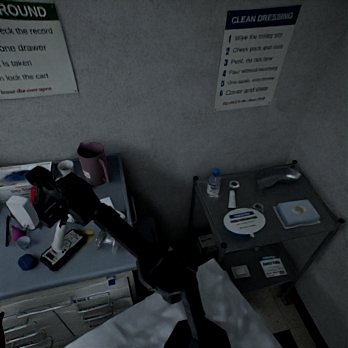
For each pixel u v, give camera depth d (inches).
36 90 41.60
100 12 36.75
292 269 68.38
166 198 67.71
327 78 51.89
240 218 50.41
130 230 24.78
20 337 44.06
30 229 41.54
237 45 44.20
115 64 41.94
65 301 41.65
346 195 51.99
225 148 60.33
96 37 38.72
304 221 50.85
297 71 50.77
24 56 38.07
